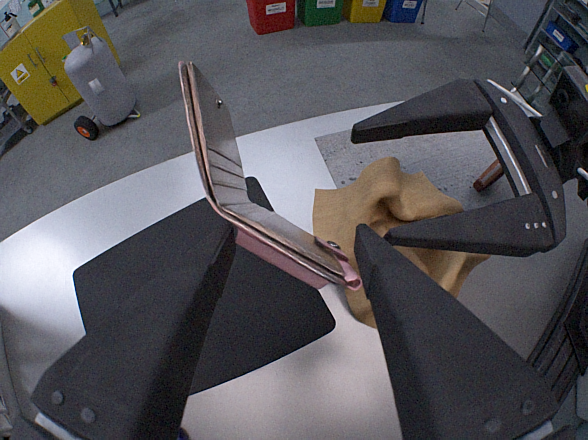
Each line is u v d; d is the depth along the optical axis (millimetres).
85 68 985
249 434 226
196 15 2110
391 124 165
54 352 239
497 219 133
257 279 292
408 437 51
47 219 319
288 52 1769
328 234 307
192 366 76
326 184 341
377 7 1842
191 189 337
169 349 64
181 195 334
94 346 56
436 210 289
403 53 1821
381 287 94
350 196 303
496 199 336
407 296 83
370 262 108
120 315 71
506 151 159
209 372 251
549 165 136
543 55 1932
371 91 1610
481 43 2082
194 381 246
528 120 152
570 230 317
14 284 270
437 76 1726
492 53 2019
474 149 370
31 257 292
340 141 365
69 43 901
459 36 2075
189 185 339
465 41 2043
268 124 1485
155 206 328
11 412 145
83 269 288
